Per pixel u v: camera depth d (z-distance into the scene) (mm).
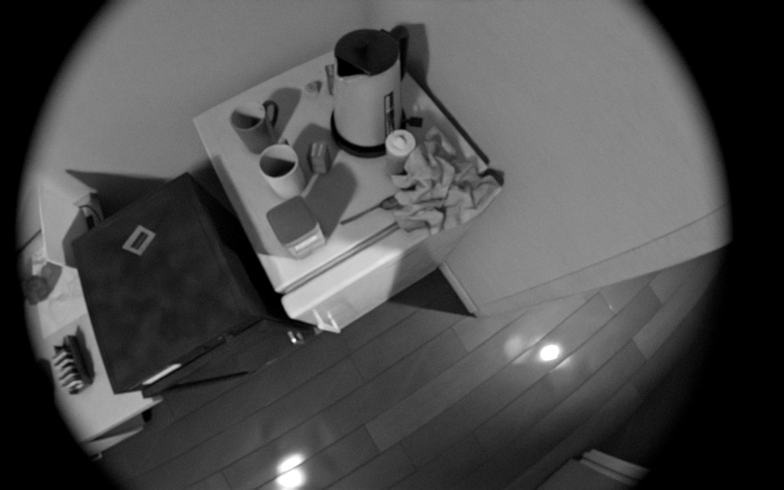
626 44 347
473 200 682
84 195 773
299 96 777
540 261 778
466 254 1171
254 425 1290
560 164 565
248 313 543
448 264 1405
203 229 592
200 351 552
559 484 1124
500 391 1336
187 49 637
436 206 656
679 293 1462
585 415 1294
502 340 1404
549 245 715
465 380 1352
